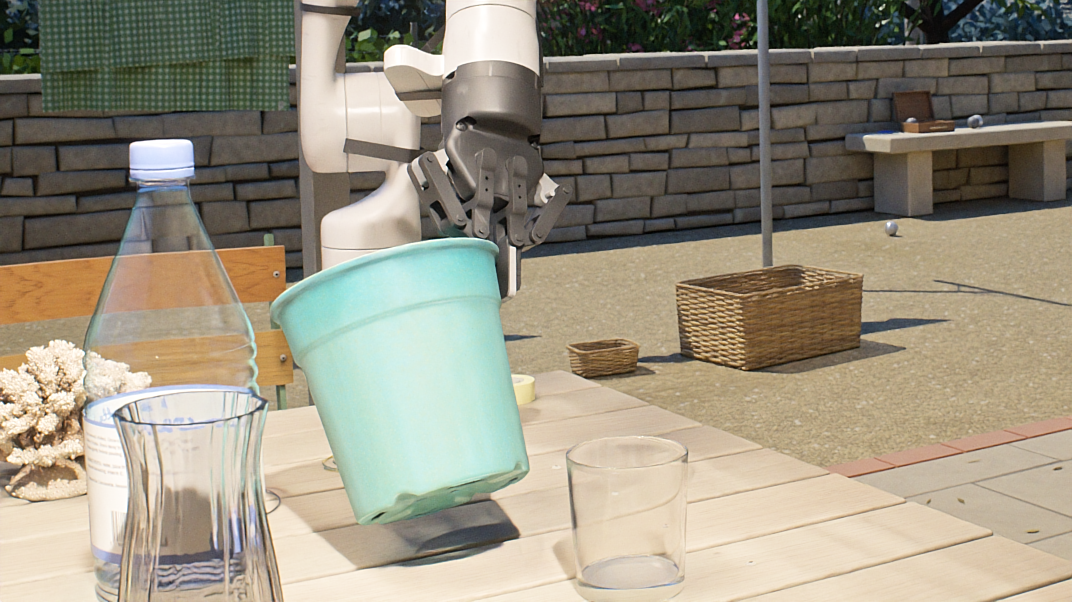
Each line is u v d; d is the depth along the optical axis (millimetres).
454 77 1178
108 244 6951
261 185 7300
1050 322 5713
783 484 1256
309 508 1212
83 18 5404
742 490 1247
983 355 5184
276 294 1912
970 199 9626
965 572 1042
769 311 5068
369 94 1430
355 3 1440
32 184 6773
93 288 1829
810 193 8999
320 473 1310
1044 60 9926
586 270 7203
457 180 1152
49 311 1802
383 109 1427
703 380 4921
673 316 6019
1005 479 3769
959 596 998
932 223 8586
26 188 6745
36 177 6825
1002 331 5574
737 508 1196
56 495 1236
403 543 1126
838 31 11027
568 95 8149
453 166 1149
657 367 5122
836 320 5269
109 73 5473
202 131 7153
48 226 6795
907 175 8851
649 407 1523
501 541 1135
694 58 8525
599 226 8262
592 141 8277
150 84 5576
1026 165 9530
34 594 1022
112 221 6944
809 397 4664
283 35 5795
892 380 4858
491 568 1071
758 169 8780
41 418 1222
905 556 1084
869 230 8356
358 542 1129
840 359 5181
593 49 10971
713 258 7491
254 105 5787
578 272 7149
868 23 11346
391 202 1431
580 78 8179
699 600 1003
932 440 4147
